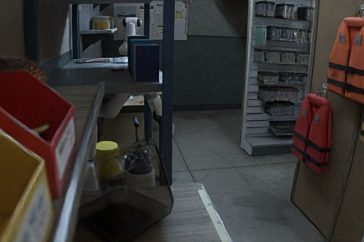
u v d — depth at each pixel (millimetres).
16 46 815
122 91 1043
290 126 3670
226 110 5515
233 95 5523
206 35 5060
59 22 1427
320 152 2041
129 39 1284
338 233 1984
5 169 253
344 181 1926
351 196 1862
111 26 2762
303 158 2272
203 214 932
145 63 1066
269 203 2632
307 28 3510
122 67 1448
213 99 5463
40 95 427
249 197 2727
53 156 303
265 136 3837
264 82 3399
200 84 5319
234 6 4995
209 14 4952
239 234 2216
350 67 1671
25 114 430
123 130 3667
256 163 3423
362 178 1759
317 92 2216
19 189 262
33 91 422
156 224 874
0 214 265
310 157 2157
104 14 4579
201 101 5425
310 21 3478
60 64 1483
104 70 1350
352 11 1744
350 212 1867
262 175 3145
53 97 433
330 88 1897
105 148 1775
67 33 1662
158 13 4757
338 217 1992
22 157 253
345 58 1723
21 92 418
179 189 1073
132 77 1178
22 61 511
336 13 1904
